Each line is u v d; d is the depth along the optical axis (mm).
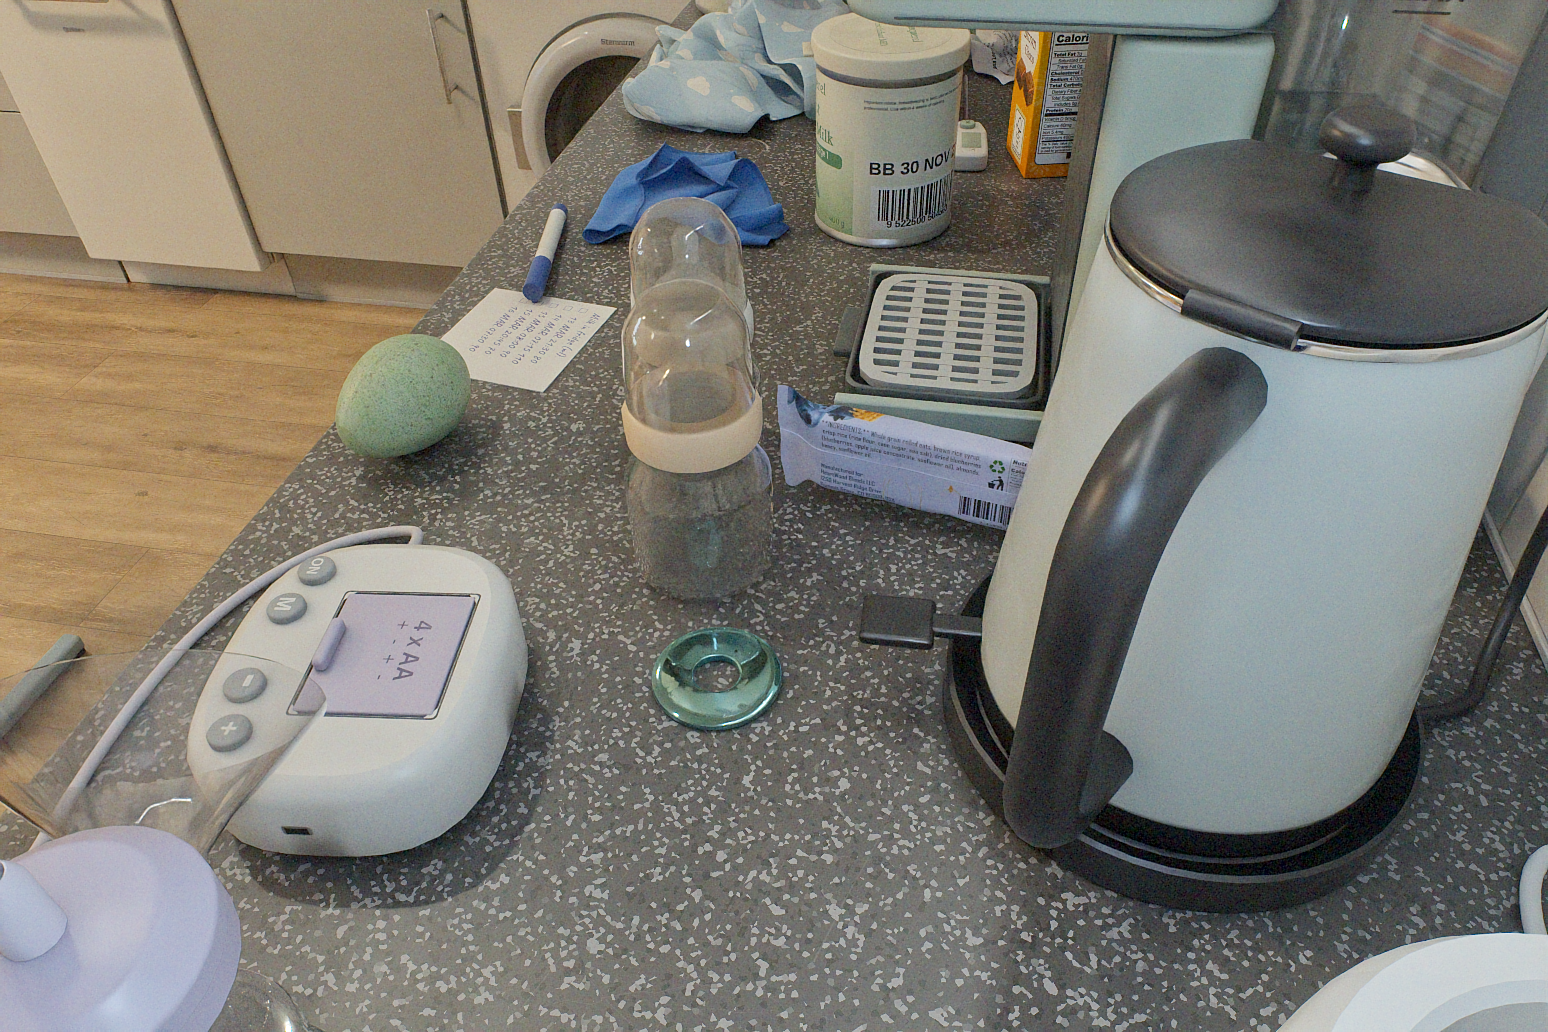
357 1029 359
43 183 2420
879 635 430
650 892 393
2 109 2314
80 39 2155
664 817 417
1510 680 457
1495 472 309
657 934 381
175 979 212
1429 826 406
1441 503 296
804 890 393
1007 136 876
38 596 1829
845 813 416
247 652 421
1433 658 468
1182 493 251
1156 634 333
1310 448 283
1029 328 633
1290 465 287
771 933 381
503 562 527
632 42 1918
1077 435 335
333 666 414
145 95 2208
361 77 2105
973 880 394
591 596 508
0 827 421
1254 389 274
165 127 2248
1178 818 369
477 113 2106
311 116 2181
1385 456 282
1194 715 342
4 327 2500
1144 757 360
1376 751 360
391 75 2090
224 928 226
